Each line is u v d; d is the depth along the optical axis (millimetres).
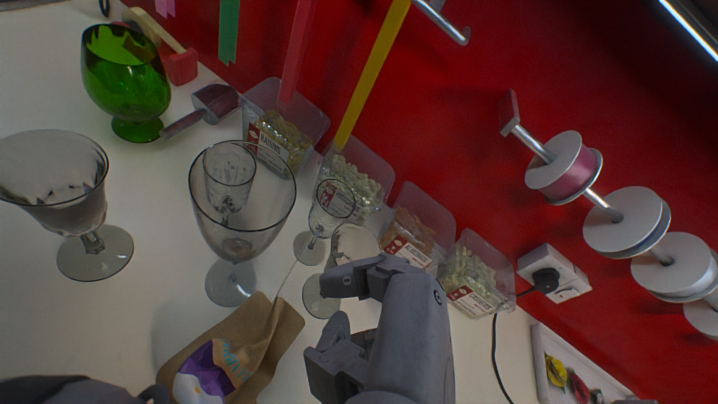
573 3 355
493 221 597
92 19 533
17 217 339
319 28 481
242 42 547
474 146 512
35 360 290
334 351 167
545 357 666
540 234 576
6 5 455
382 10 432
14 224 334
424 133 531
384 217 652
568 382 662
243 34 536
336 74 520
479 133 495
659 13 301
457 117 491
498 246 633
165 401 105
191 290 389
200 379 311
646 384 741
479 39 412
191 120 492
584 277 584
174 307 370
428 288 156
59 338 306
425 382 117
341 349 168
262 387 355
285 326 392
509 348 638
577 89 408
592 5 351
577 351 711
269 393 374
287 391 385
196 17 549
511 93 422
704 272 382
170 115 511
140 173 434
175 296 377
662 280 422
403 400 105
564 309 680
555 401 619
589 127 431
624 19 348
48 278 325
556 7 363
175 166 468
